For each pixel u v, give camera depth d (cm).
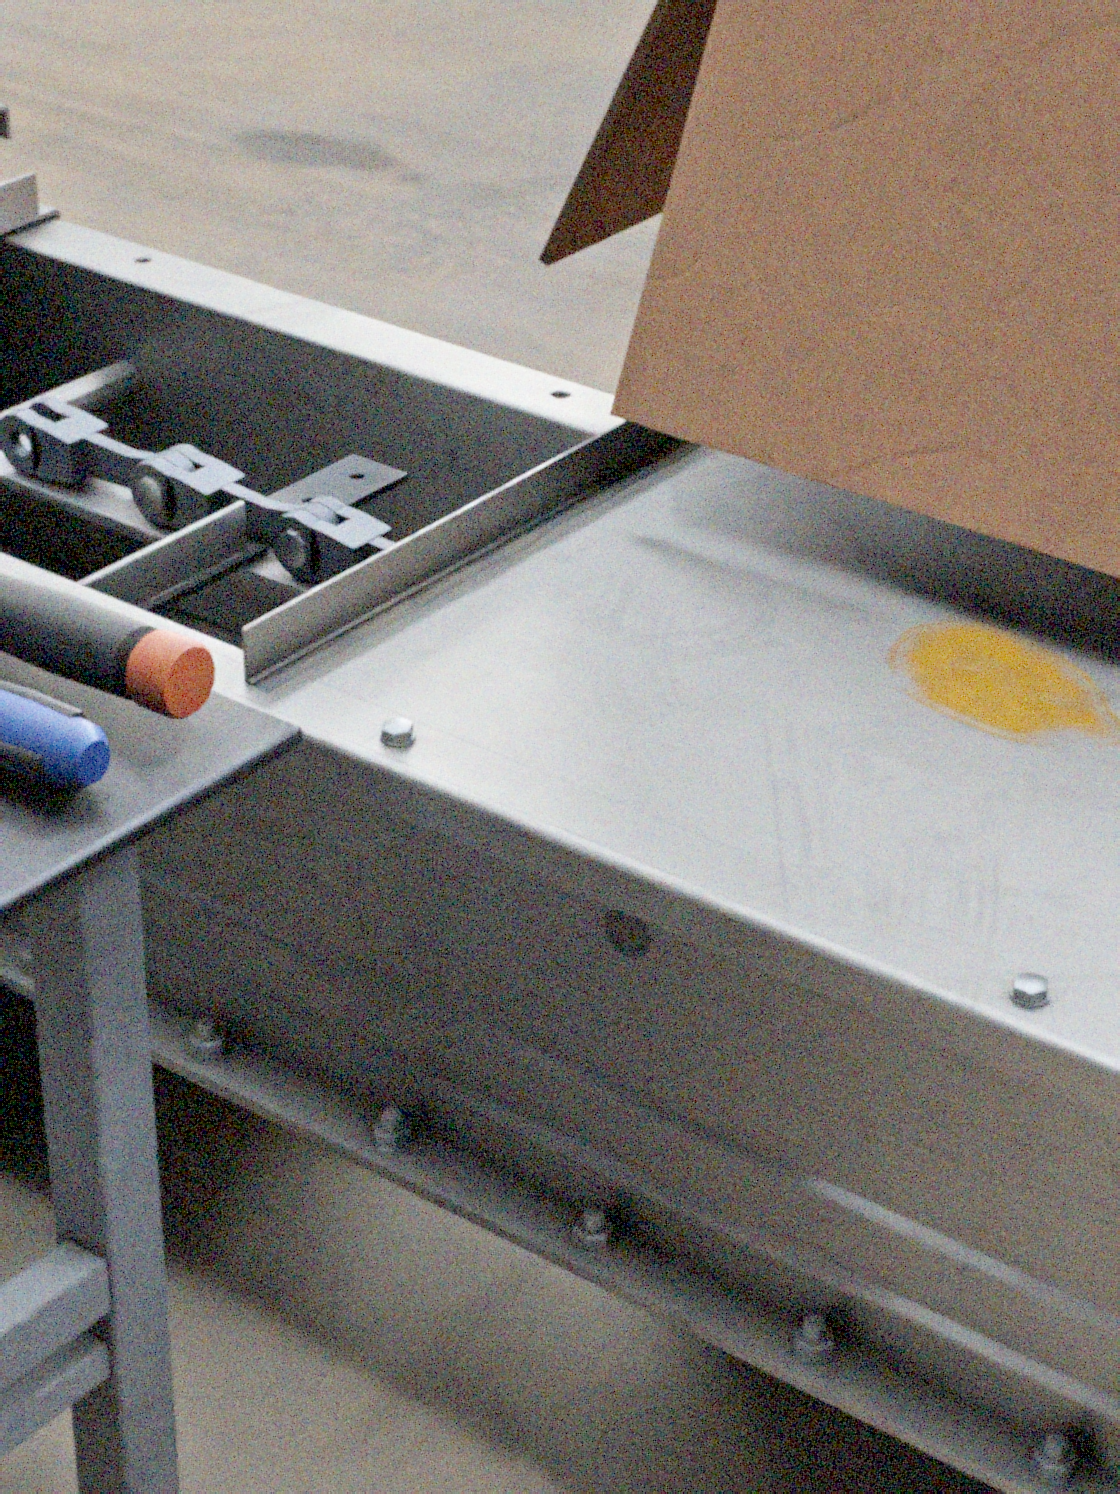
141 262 187.5
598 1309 160.9
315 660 142.2
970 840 129.5
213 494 162.9
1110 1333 127.0
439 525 148.5
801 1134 134.2
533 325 275.7
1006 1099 126.0
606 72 338.1
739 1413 154.2
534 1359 157.5
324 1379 156.0
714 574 150.4
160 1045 154.7
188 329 182.8
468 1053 145.1
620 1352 158.0
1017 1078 118.8
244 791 148.3
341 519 160.0
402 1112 149.1
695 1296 138.7
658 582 149.6
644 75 165.7
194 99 328.3
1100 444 141.1
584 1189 143.1
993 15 143.4
